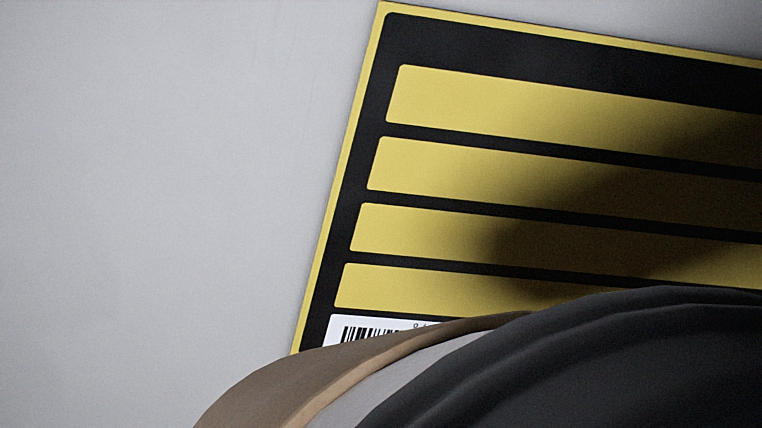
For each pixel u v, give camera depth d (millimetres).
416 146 236
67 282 249
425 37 219
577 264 265
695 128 243
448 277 262
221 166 234
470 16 217
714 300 66
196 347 268
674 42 230
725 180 255
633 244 264
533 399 57
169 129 226
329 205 243
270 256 252
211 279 254
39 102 218
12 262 243
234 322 264
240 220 244
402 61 222
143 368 270
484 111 232
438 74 225
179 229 244
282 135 231
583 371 58
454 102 230
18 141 223
